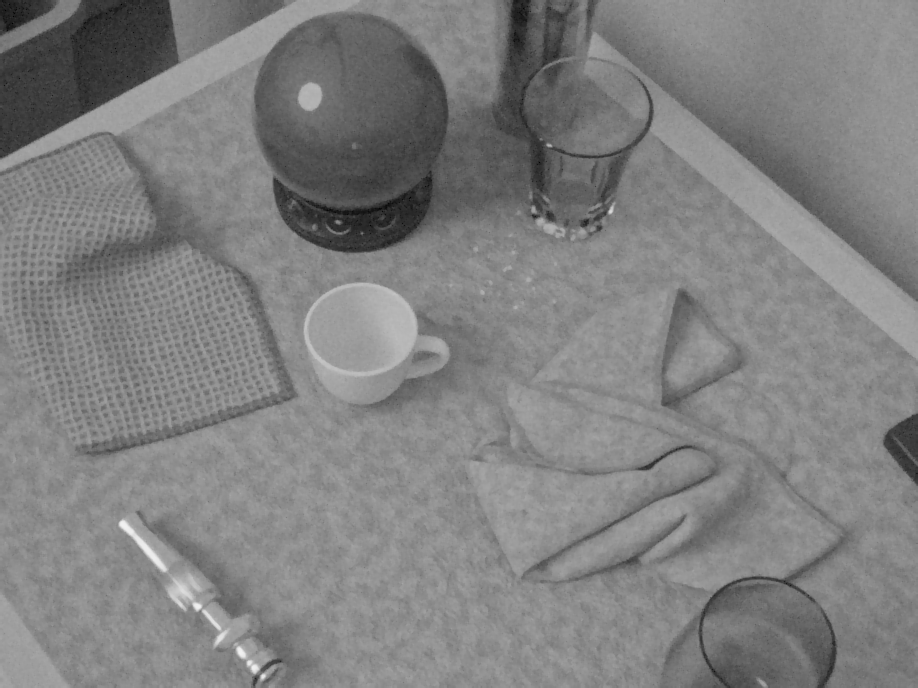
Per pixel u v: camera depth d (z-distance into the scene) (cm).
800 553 82.0
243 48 103.4
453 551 82.8
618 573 82.5
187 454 85.6
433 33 104.6
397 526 83.6
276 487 84.7
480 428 87.2
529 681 78.9
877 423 88.3
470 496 84.8
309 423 87.0
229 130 99.1
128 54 186.9
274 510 83.9
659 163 98.8
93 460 85.2
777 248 95.2
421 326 91.0
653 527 80.0
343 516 83.8
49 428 86.3
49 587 80.9
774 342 91.3
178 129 99.0
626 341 88.9
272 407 87.5
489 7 106.2
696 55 117.0
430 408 87.9
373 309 87.2
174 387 87.7
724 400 88.9
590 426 85.1
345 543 82.9
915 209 106.5
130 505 83.7
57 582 81.0
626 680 79.1
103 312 89.4
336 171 85.9
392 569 82.1
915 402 89.2
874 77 102.6
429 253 94.1
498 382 89.0
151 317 90.1
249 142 98.6
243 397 87.5
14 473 84.6
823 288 93.6
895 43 99.4
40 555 81.9
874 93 103.5
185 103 100.2
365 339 88.7
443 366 89.5
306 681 78.5
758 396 89.1
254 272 92.8
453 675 78.9
